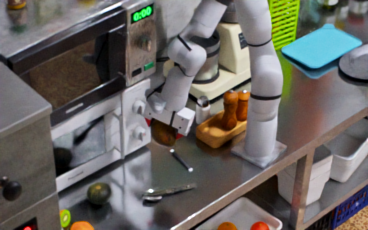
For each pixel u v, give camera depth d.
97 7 2.333
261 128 2.659
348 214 3.696
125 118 2.600
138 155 2.725
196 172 2.685
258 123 2.648
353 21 3.376
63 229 2.474
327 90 3.034
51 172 1.725
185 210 2.563
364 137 3.575
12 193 1.609
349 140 3.576
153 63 2.541
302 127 2.876
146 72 2.545
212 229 3.227
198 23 2.306
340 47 3.202
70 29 2.251
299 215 3.211
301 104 2.966
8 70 1.691
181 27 3.232
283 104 2.960
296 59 3.134
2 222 1.697
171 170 2.685
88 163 2.589
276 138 2.827
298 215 3.206
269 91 2.564
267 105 2.601
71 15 2.298
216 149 2.769
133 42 2.433
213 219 3.222
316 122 2.900
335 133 2.917
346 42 3.232
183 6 3.176
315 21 3.356
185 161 2.719
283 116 2.912
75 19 2.284
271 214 3.307
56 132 2.418
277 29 3.132
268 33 2.480
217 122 2.857
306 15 3.384
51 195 1.763
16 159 1.632
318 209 3.342
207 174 2.682
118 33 2.358
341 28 3.333
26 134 1.617
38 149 1.662
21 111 1.600
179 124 2.475
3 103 1.614
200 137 2.785
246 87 3.016
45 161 1.695
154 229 2.499
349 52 3.184
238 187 2.649
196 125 2.849
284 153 2.776
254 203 3.287
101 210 2.540
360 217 3.735
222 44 2.939
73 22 2.273
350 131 3.598
